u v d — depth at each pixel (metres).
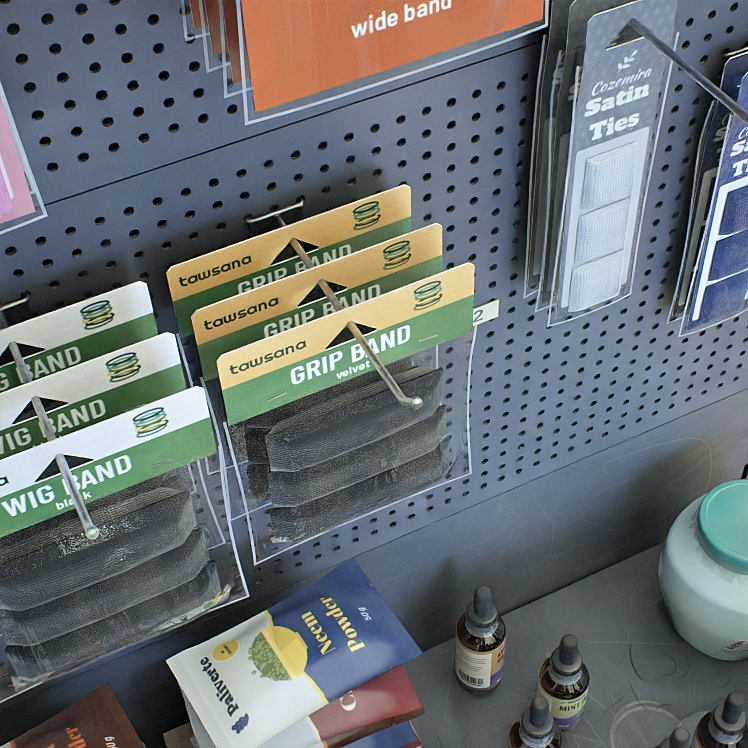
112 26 0.577
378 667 0.834
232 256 0.670
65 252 0.652
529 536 1.062
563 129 0.711
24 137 0.596
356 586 0.873
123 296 0.653
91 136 0.612
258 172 0.672
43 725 0.848
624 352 0.939
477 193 0.756
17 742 0.841
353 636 0.836
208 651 0.843
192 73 0.613
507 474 0.982
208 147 0.647
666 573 1.060
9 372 0.653
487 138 0.729
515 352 0.879
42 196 0.623
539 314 0.862
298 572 0.946
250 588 0.933
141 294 0.657
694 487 1.133
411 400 0.583
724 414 1.067
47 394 0.617
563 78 0.682
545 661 1.042
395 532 0.967
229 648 0.836
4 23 0.554
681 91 0.774
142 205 0.653
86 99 0.597
